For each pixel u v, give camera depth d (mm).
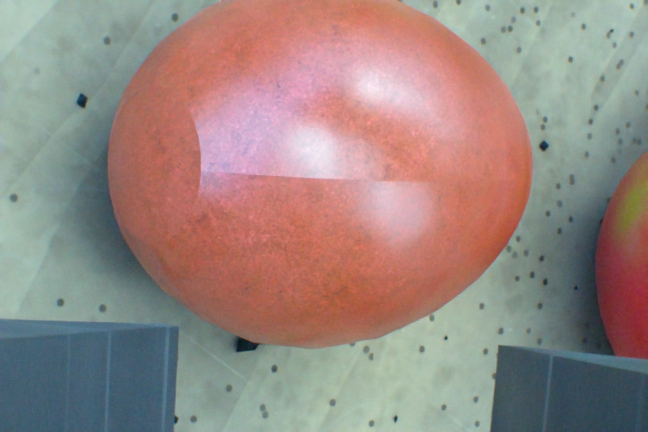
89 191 267
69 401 83
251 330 244
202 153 227
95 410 88
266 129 226
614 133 341
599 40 337
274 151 225
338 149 226
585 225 337
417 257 236
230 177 226
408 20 244
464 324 318
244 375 288
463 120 239
